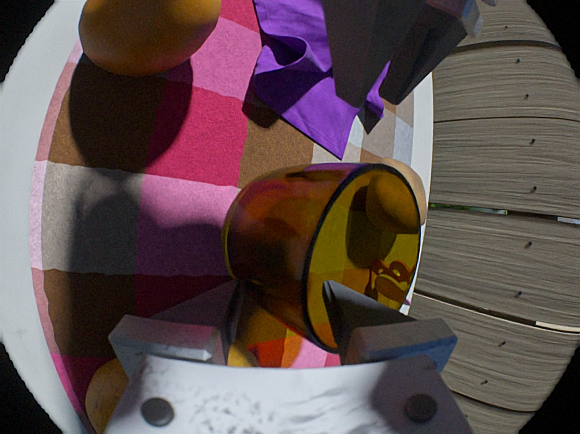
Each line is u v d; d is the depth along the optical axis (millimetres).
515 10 185
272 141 154
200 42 88
